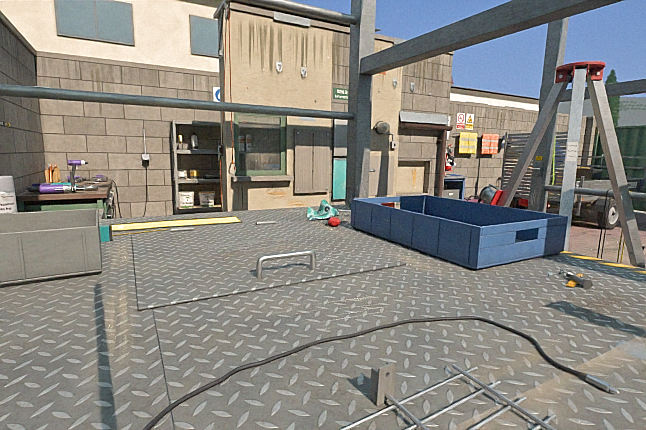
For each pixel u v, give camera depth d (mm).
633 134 8442
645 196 2339
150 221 1503
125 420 400
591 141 9002
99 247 846
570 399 449
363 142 2011
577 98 1832
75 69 3982
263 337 585
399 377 486
